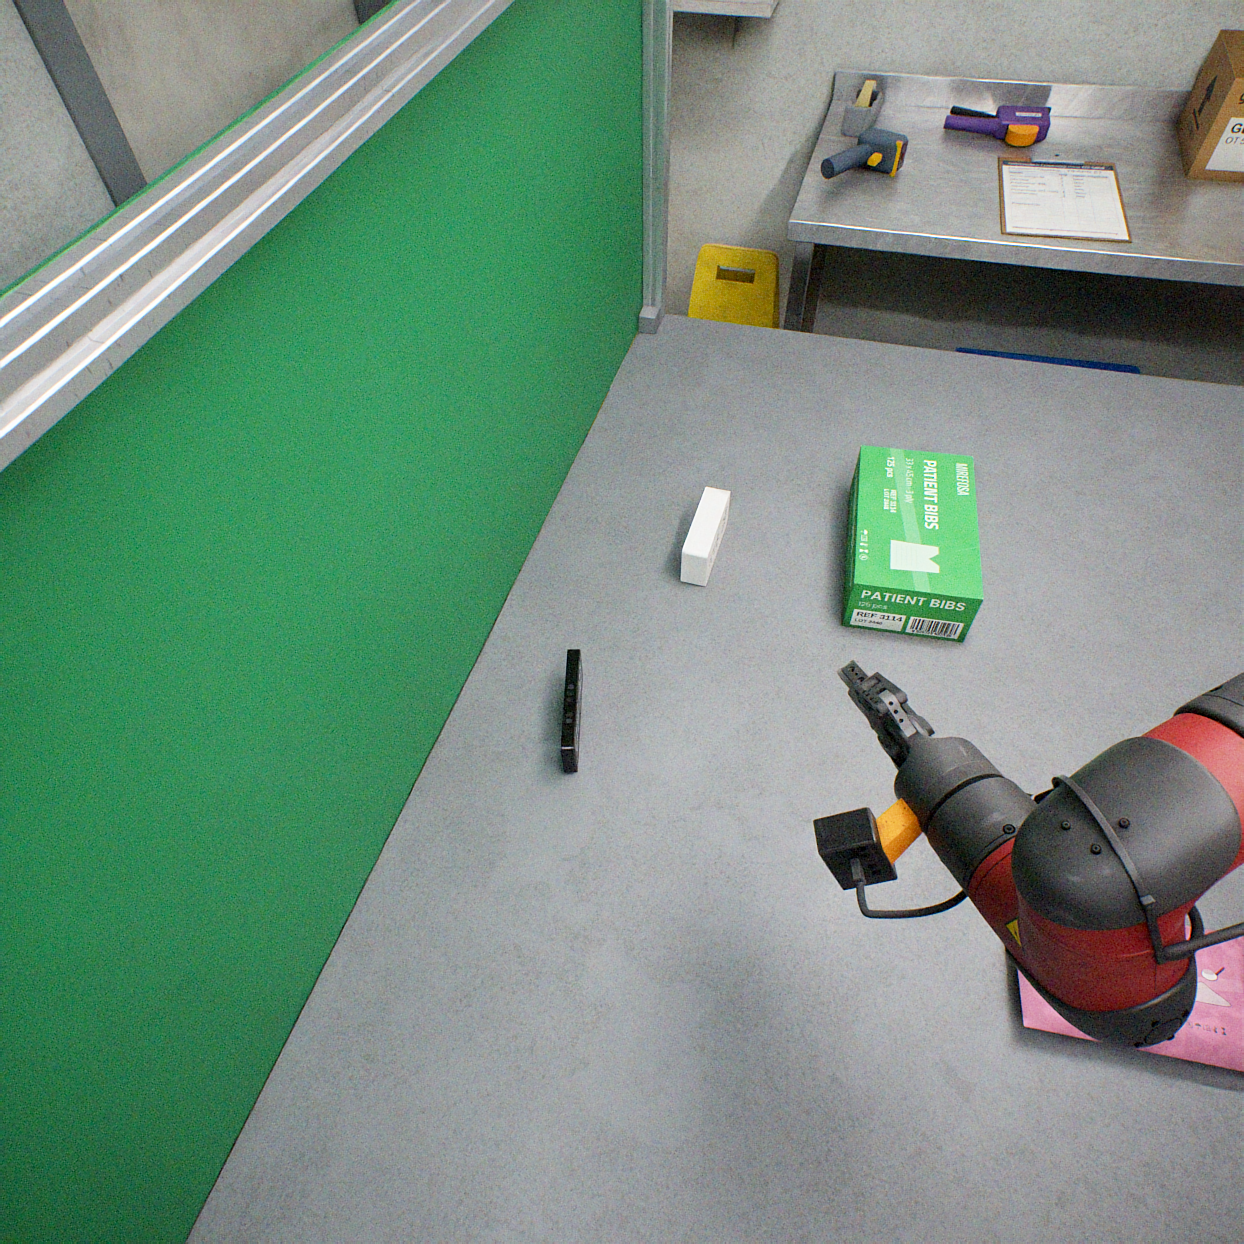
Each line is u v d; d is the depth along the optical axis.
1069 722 1.146
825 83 2.055
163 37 1.516
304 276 0.684
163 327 0.558
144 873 0.649
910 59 1.975
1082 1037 0.882
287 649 0.766
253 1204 0.834
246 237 0.557
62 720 0.546
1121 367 2.190
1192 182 1.735
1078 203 1.692
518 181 1.040
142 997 0.679
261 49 1.738
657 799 1.088
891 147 1.760
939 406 1.572
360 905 1.011
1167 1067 0.890
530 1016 0.930
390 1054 0.911
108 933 0.627
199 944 0.735
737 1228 0.812
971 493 1.288
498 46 0.924
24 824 0.536
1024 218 1.663
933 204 1.719
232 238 0.546
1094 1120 0.862
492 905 1.007
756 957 0.963
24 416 0.434
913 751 0.682
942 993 0.936
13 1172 0.593
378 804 1.017
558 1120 0.869
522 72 0.992
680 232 2.422
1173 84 1.884
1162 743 0.471
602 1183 0.835
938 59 1.961
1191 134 1.776
